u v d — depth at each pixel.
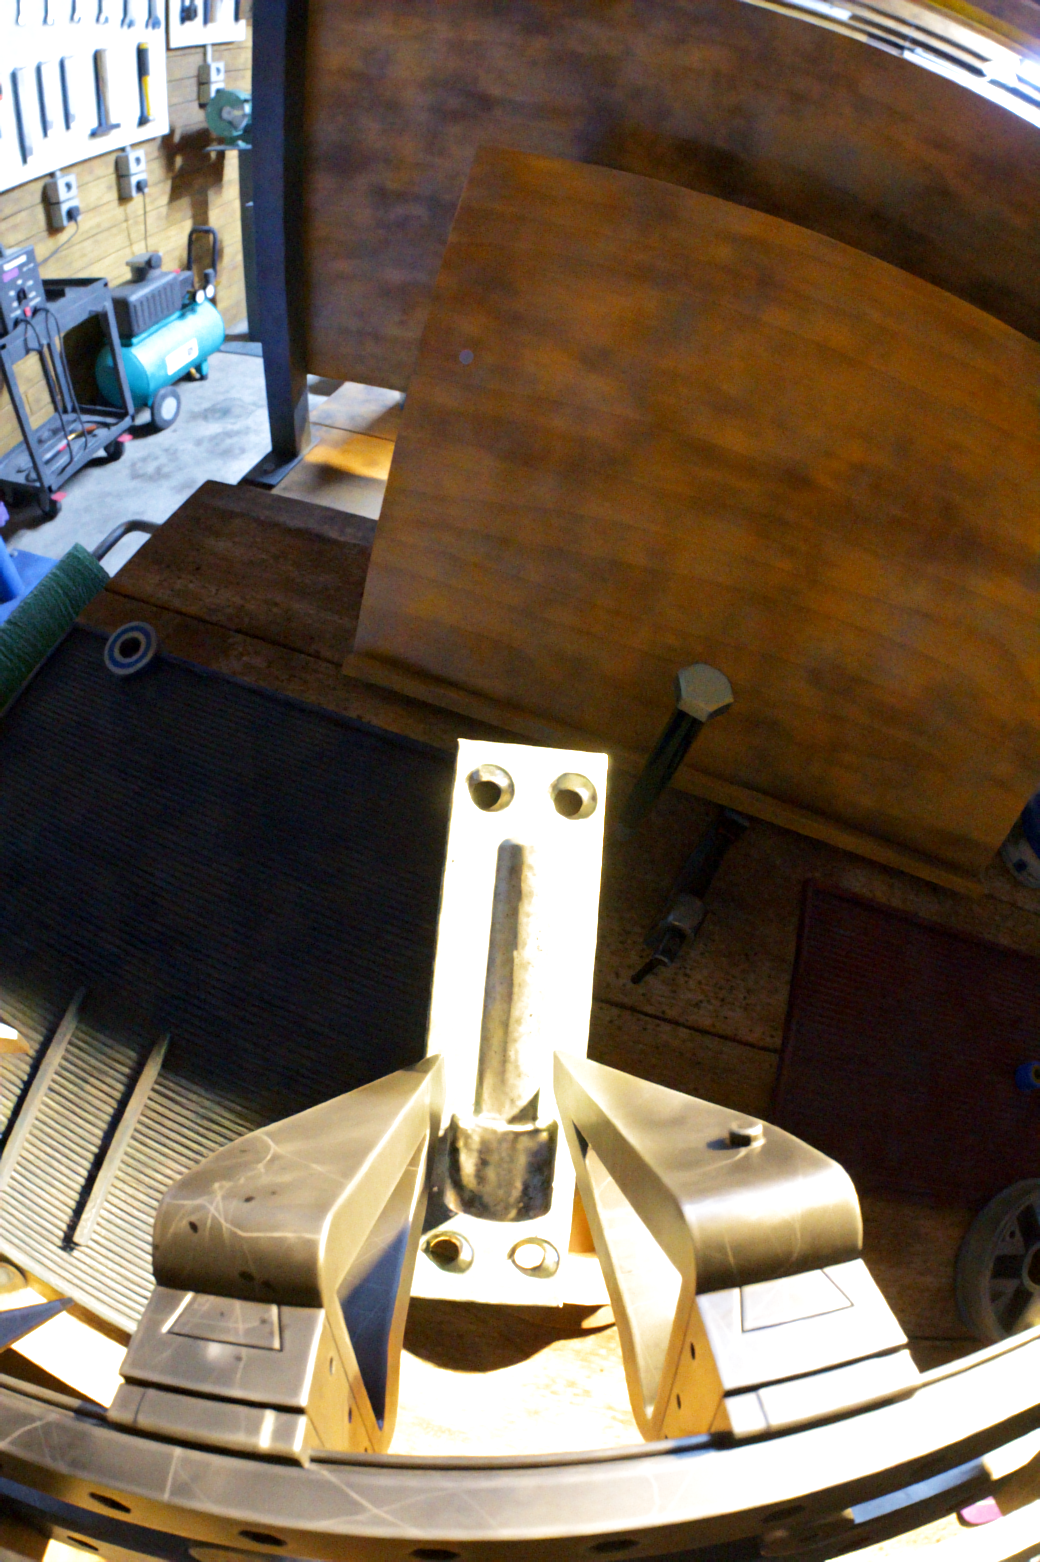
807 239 0.267
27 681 0.388
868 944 0.389
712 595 0.368
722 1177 0.067
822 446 0.318
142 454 1.884
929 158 0.269
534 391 0.334
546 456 0.350
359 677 0.418
